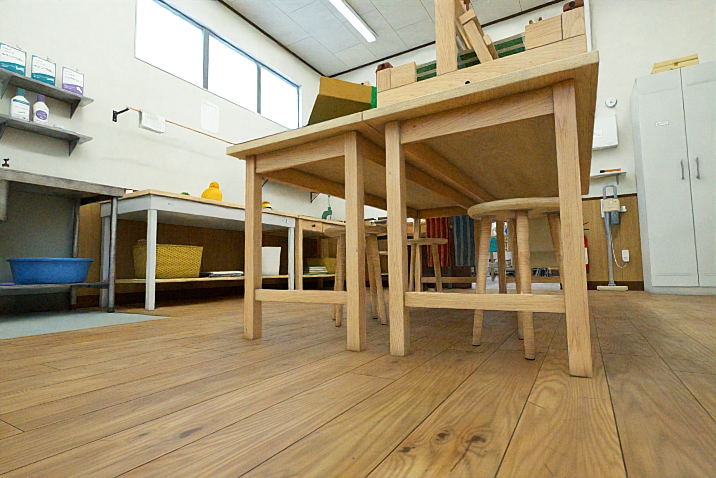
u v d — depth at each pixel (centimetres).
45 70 251.7
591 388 76.3
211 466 48.3
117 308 263.7
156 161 326.8
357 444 53.7
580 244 85.6
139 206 255.8
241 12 416.7
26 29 253.4
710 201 294.6
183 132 350.9
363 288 117.5
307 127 122.6
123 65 307.1
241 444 54.3
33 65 247.7
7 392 80.0
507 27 430.8
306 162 130.0
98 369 97.8
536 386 78.1
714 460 47.7
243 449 52.8
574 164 87.2
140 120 298.6
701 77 301.8
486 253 119.2
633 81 366.5
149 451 52.6
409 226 409.7
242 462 49.2
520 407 66.7
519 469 46.4
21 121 234.3
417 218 283.7
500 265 251.2
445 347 117.6
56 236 261.6
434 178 185.0
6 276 237.8
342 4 400.3
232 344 128.0
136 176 311.3
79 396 76.6
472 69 101.8
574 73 86.2
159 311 239.0
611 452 50.2
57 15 269.2
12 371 97.3
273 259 356.5
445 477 44.9
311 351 115.1
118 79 303.1
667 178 309.1
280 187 461.1
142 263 273.7
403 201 111.4
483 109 99.8
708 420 59.9
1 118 229.2
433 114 107.0
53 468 48.5
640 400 69.1
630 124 365.7
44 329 169.8
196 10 370.4
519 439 54.4
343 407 68.1
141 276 274.8
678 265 302.3
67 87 262.5
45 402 73.4
